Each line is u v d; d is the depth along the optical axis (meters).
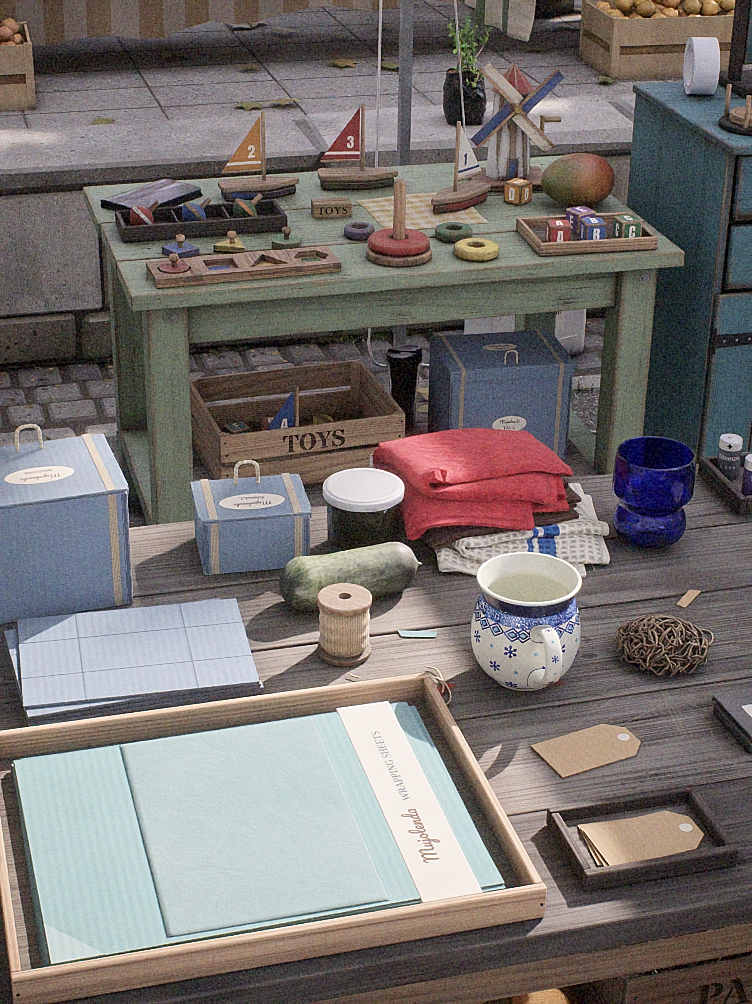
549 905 1.356
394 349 3.498
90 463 1.736
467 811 1.433
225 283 2.960
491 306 3.151
